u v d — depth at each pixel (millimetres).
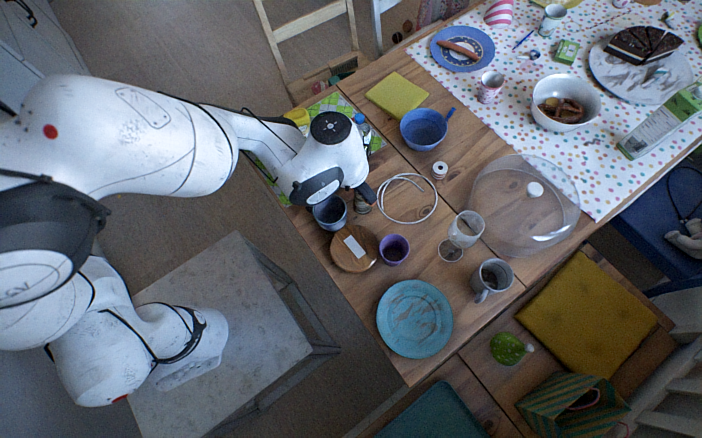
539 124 978
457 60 1112
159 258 1677
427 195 927
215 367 793
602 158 953
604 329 1013
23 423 870
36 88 254
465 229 885
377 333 793
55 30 1979
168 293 866
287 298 1579
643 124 867
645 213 1199
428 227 891
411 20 2273
